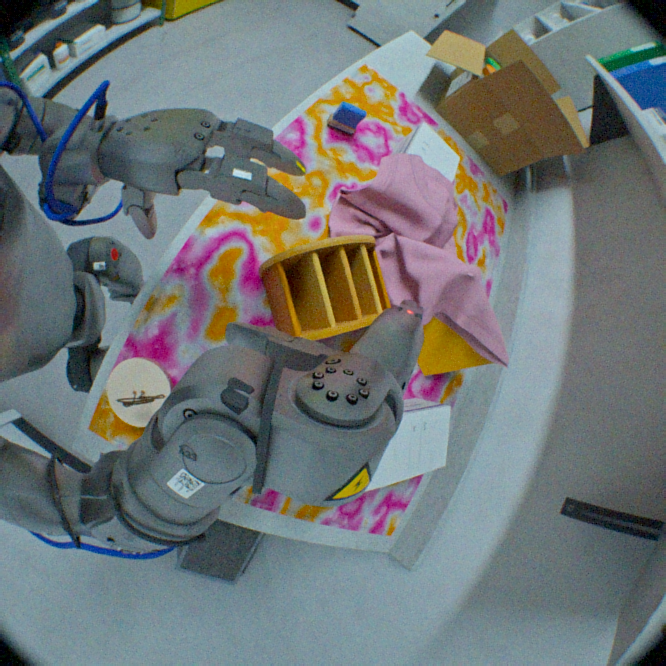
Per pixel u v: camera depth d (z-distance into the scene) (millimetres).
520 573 262
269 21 1217
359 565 515
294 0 1295
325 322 303
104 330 951
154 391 281
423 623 313
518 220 622
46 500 101
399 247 395
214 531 691
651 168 235
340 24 1489
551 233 537
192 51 1017
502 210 629
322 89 407
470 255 550
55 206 120
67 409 854
